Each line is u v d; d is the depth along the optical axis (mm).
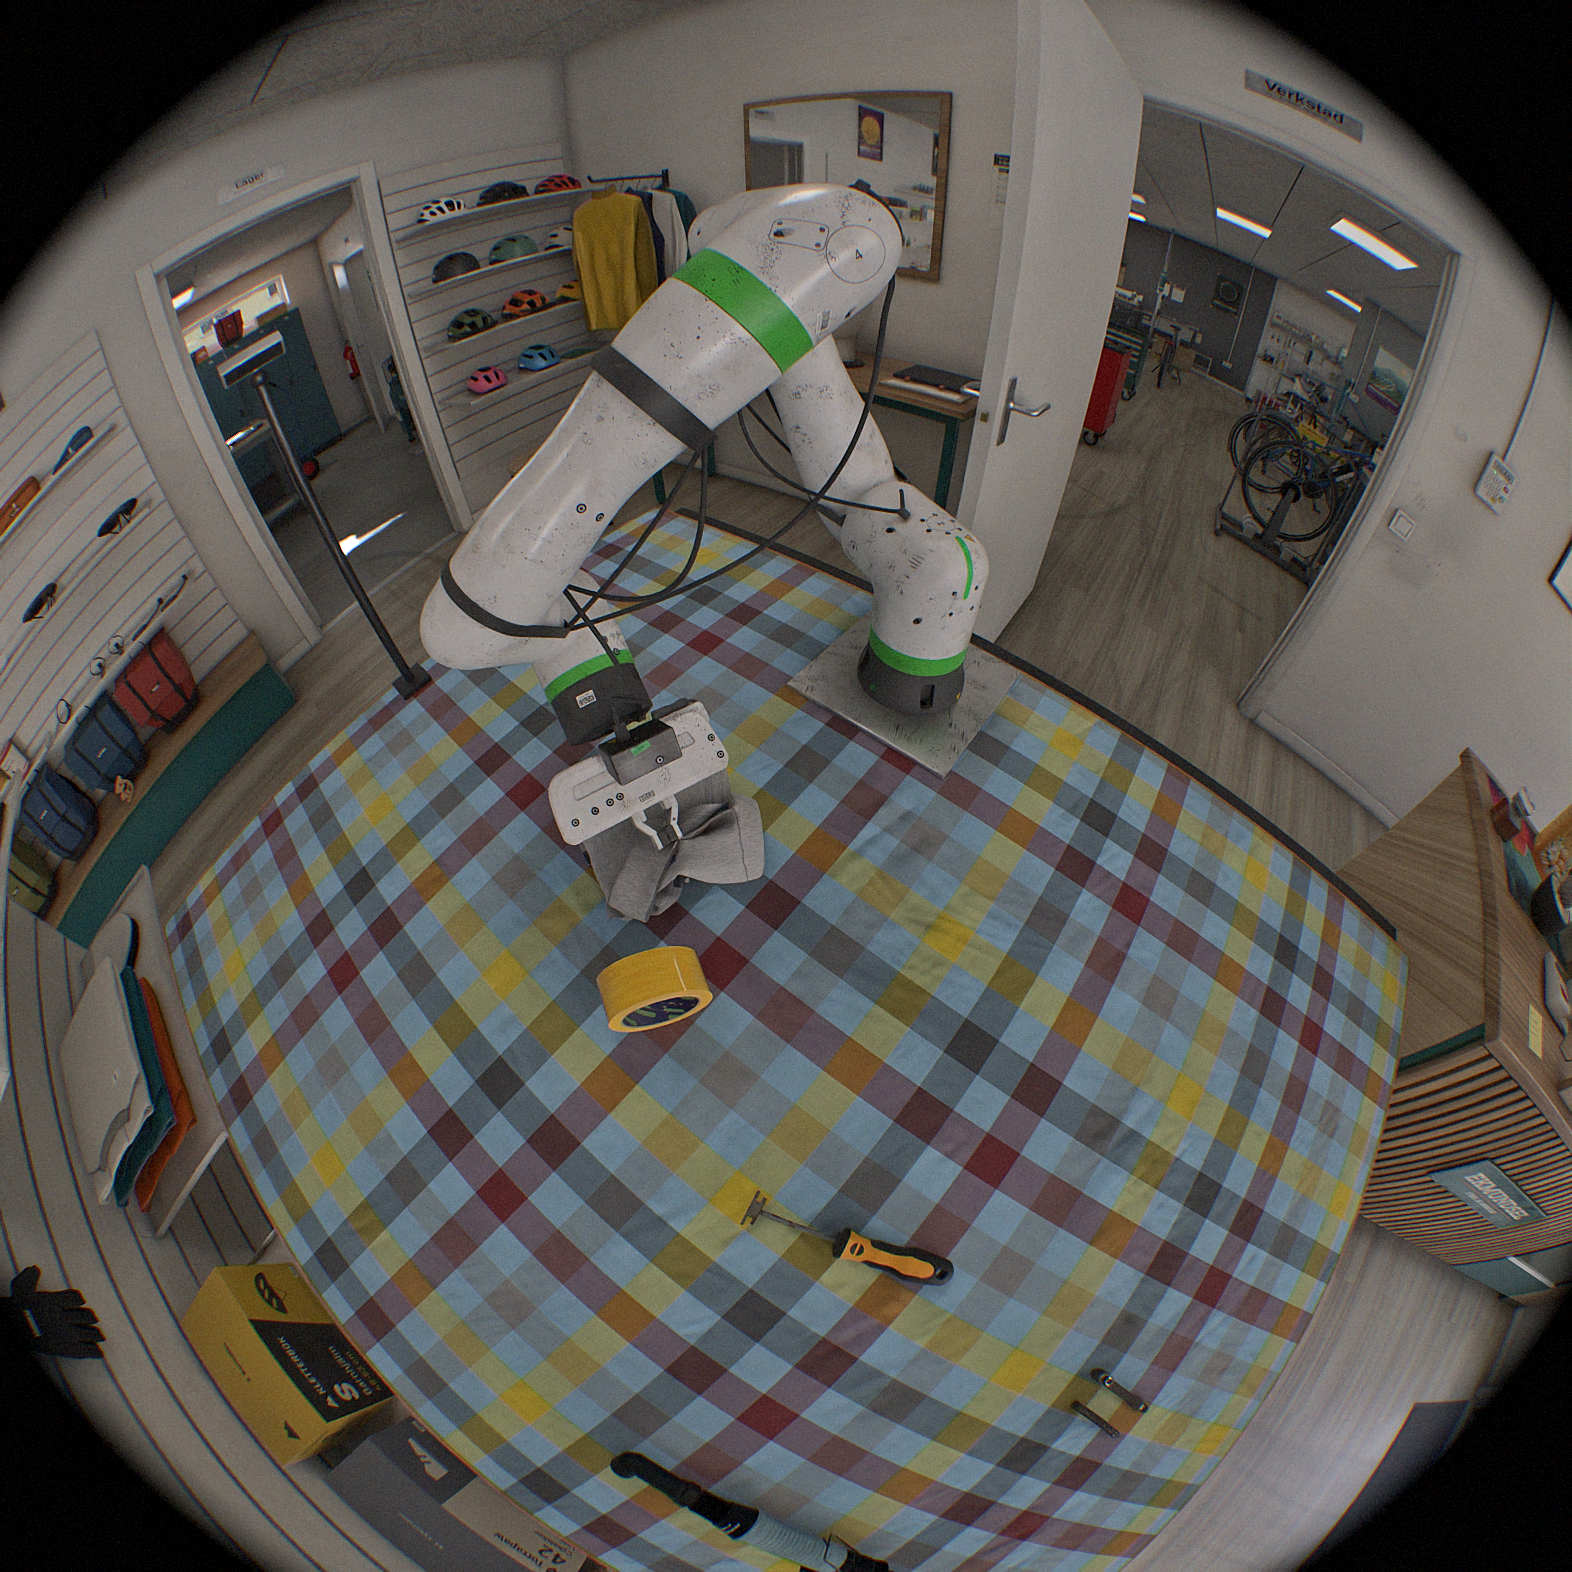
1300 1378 524
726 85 929
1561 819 342
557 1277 413
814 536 2344
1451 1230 436
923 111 816
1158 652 1977
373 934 609
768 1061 544
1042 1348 357
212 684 1618
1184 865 647
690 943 613
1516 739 817
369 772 749
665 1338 384
